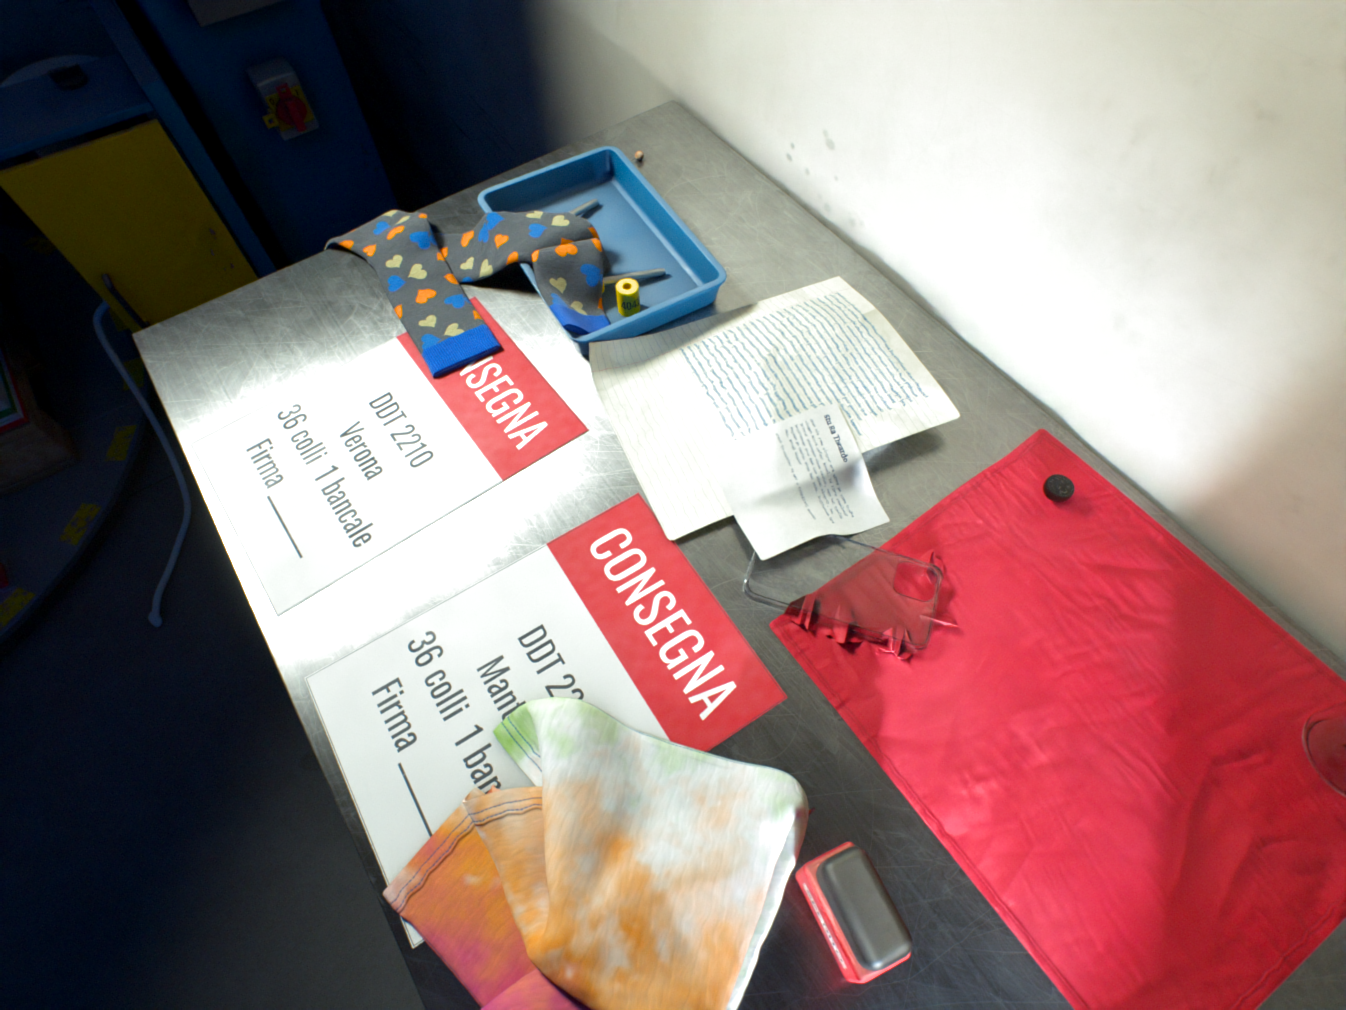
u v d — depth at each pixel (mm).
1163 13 462
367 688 577
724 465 663
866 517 641
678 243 793
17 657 1556
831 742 550
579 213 827
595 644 590
